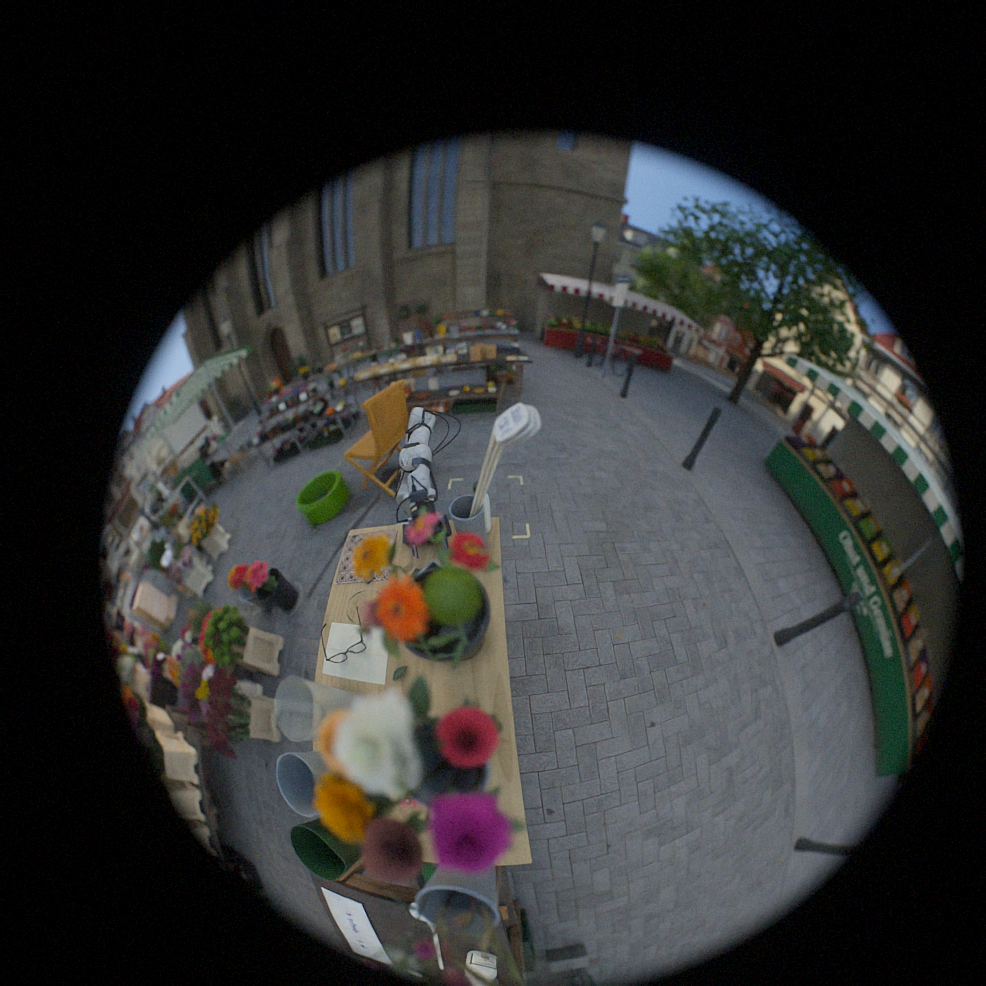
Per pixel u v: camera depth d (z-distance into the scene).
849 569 1.617
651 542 1.832
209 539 1.158
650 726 1.117
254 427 3.517
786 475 2.724
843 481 1.702
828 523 1.989
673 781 0.913
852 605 0.688
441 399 2.509
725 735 1.037
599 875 0.586
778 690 1.165
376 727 0.144
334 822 0.097
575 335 5.621
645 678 1.270
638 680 1.263
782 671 1.247
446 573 0.288
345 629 0.595
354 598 0.651
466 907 0.124
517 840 0.347
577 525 1.855
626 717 1.147
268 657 0.965
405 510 1.142
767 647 1.369
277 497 1.877
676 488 2.283
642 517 1.975
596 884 0.544
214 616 0.610
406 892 0.202
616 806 0.856
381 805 0.154
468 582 0.287
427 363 2.017
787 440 2.515
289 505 1.811
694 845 0.619
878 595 1.035
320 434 2.335
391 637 0.260
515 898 0.486
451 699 0.539
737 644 1.389
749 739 0.995
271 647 1.014
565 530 1.818
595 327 5.574
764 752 0.910
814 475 2.117
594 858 0.666
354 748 0.120
